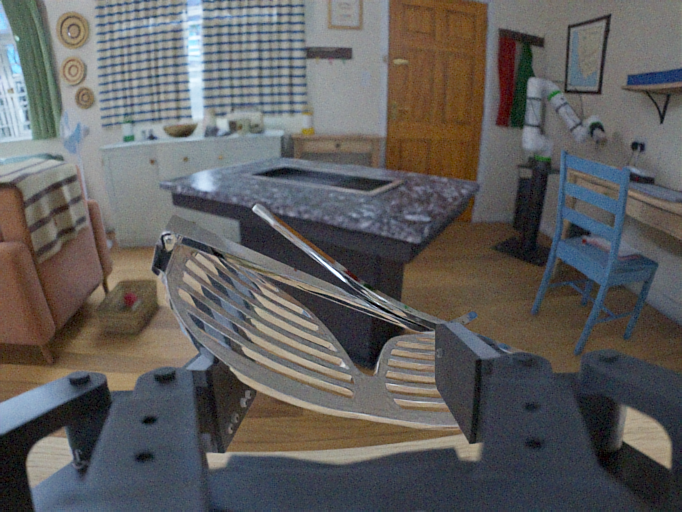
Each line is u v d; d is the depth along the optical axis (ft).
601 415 0.181
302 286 0.307
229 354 0.274
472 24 8.598
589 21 6.922
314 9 8.177
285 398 0.290
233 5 7.726
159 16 7.541
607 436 0.180
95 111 8.547
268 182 4.721
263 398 4.281
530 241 8.503
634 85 5.275
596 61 6.996
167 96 8.459
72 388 0.193
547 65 9.013
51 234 4.282
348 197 3.986
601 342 5.054
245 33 7.975
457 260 8.218
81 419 0.190
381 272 4.471
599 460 0.178
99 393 0.202
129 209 8.408
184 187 4.595
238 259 0.281
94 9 7.451
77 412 0.180
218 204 4.498
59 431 3.383
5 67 8.027
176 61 8.157
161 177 8.171
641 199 4.565
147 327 5.572
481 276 7.443
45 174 4.214
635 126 6.199
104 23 7.443
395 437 3.726
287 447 3.597
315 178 5.581
